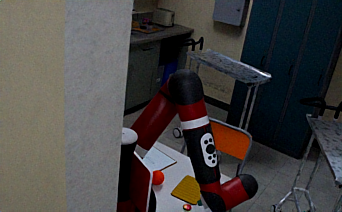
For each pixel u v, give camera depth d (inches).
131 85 147.30
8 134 15.02
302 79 127.77
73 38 16.19
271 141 143.30
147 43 145.09
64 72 16.52
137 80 149.54
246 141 87.83
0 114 14.30
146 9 171.97
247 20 152.08
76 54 16.73
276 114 138.41
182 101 40.85
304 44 123.39
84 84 17.97
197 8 165.10
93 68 18.09
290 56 127.92
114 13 17.84
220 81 169.87
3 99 14.17
